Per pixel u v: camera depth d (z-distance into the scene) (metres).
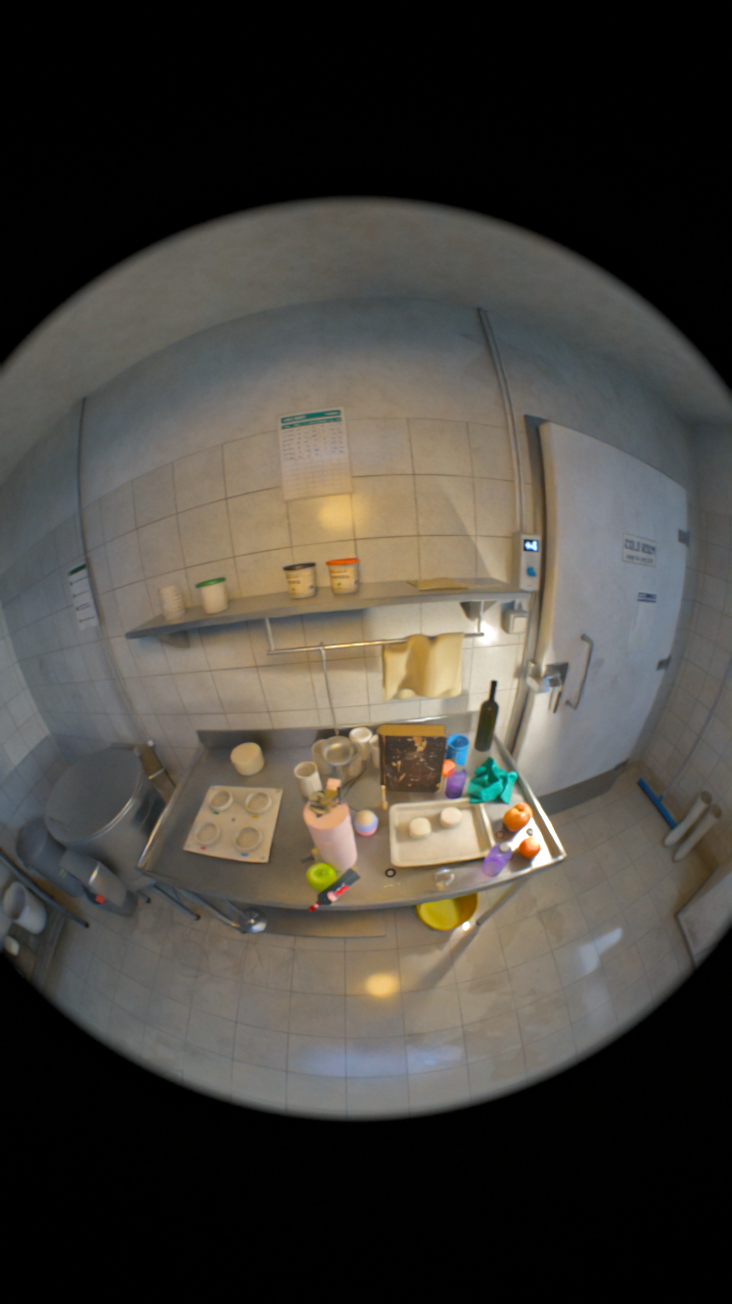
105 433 0.572
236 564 0.854
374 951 0.851
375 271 0.274
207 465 0.706
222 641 0.964
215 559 0.843
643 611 0.817
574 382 0.511
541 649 0.923
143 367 0.465
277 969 0.746
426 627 0.956
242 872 0.625
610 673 0.942
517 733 1.140
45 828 0.762
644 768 1.340
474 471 0.735
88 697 1.073
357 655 0.995
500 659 1.011
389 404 0.645
